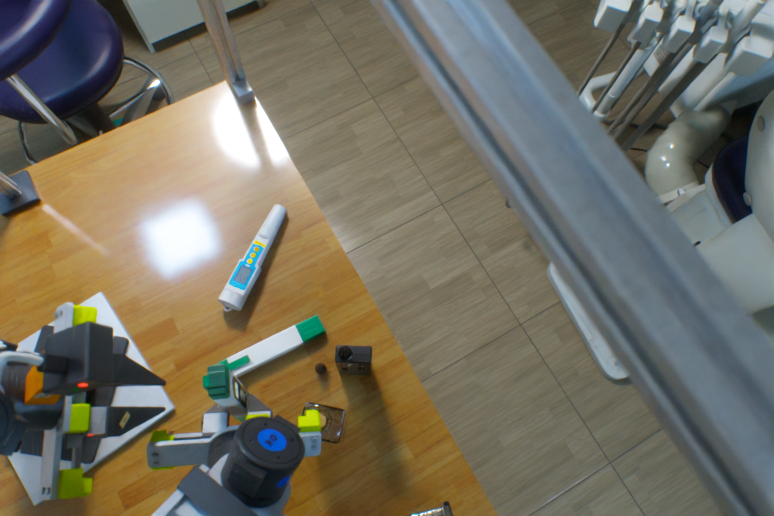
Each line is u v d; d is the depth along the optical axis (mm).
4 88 1211
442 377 1601
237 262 879
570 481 1524
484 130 202
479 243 1731
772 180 932
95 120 1510
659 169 1369
